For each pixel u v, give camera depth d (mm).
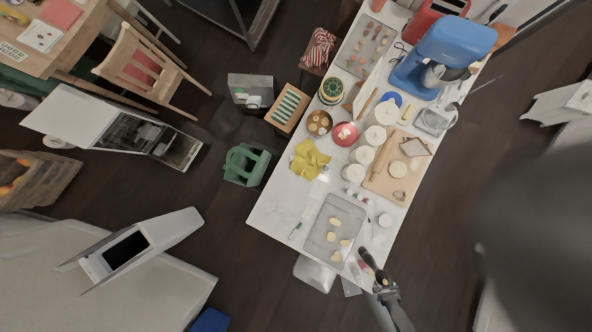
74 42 1371
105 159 2026
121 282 1570
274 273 1964
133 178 2015
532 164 150
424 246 2033
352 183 1159
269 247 1985
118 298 1470
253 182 1228
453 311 1988
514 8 1111
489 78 2221
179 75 1702
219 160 2054
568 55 2251
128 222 1976
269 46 2192
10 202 1787
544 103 2069
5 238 1659
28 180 1791
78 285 1476
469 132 2161
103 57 2119
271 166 1430
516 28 1143
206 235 1980
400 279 1996
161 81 1561
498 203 147
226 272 1953
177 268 1859
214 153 2060
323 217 1135
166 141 1955
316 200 1143
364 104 1172
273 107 1474
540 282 126
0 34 1345
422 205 2072
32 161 1900
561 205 128
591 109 1907
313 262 1364
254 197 2028
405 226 2046
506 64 2237
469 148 2144
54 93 1515
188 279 1800
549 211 129
